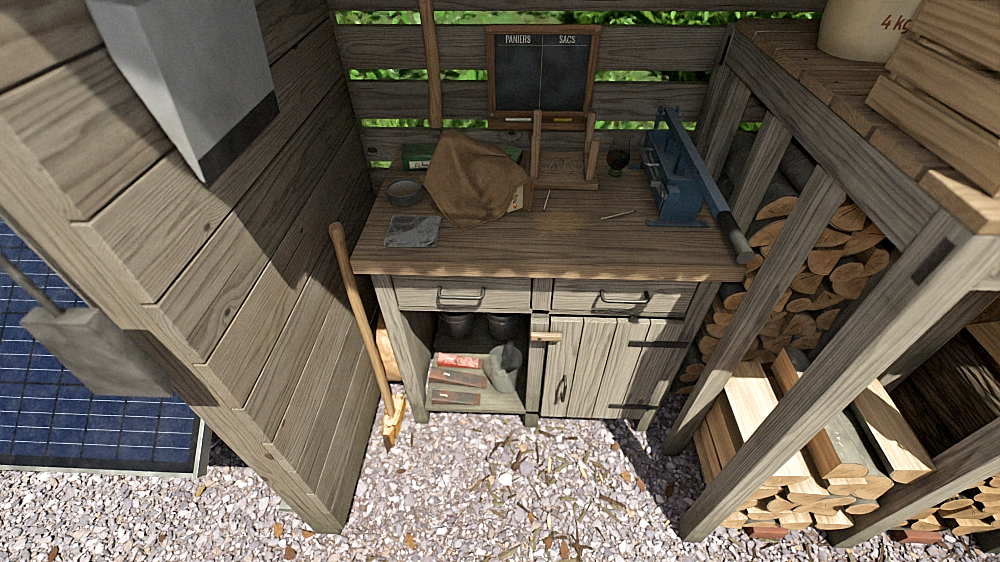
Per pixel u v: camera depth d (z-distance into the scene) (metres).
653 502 1.437
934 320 0.600
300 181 1.014
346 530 1.375
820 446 1.055
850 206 1.040
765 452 0.907
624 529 1.372
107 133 0.535
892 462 1.022
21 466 1.076
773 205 1.049
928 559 1.311
